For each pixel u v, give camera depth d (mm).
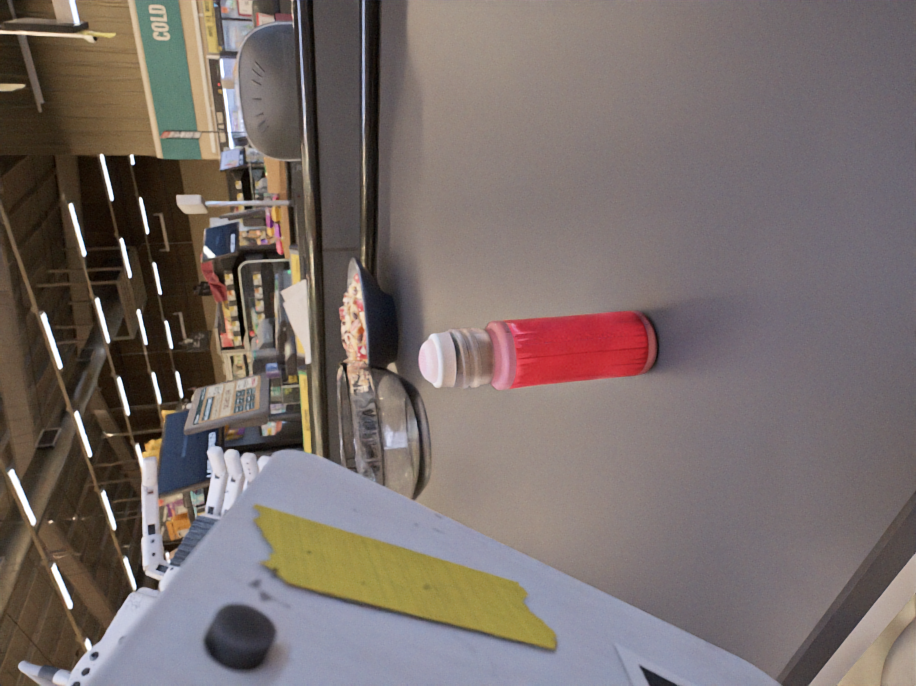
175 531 2653
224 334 9035
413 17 663
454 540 71
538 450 413
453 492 653
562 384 368
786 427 202
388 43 810
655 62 255
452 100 545
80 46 10527
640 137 270
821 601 194
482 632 53
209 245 3831
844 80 172
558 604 68
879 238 165
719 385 232
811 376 191
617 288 298
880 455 170
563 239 351
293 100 1043
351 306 898
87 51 10604
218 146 11253
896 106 158
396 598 51
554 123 351
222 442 2194
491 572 68
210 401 2142
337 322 1216
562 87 338
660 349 267
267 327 2422
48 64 10555
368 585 51
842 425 181
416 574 57
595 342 259
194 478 2087
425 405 759
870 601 194
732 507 230
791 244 194
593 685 54
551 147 357
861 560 178
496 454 501
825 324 184
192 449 2183
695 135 234
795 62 187
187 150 11830
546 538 411
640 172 272
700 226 236
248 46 999
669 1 243
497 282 466
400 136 781
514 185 418
